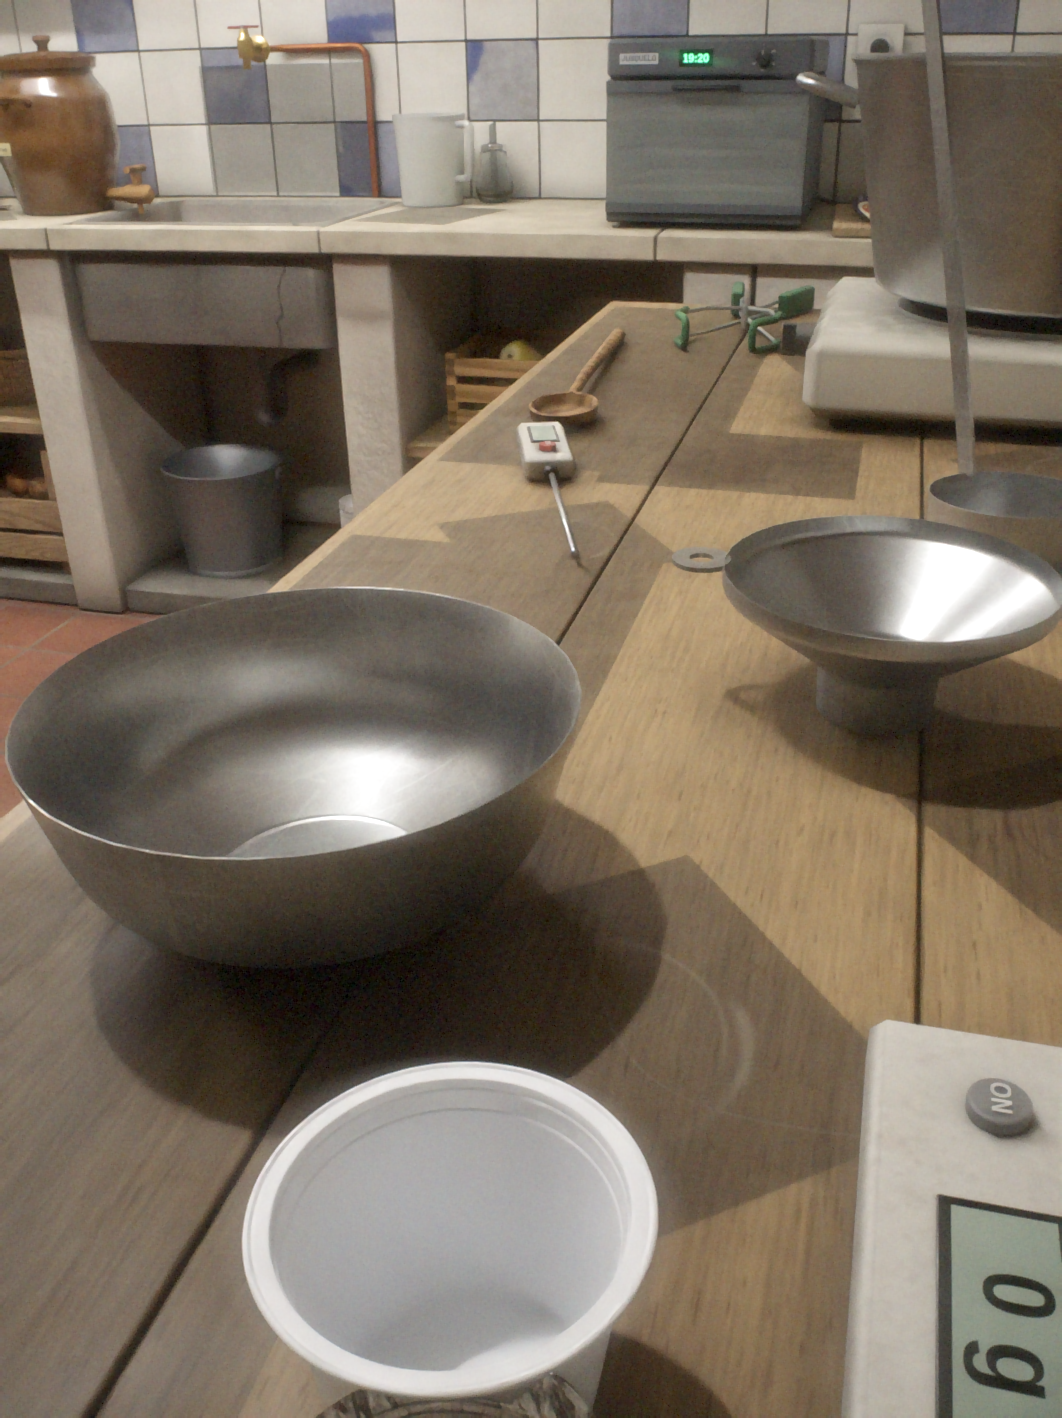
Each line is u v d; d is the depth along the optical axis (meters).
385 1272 0.263
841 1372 0.255
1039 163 0.748
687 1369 0.256
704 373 1.030
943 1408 0.224
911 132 0.800
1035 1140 0.281
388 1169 0.255
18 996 0.363
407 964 0.373
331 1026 0.352
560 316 2.716
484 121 2.568
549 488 0.770
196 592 2.754
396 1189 0.258
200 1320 0.268
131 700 0.421
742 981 0.364
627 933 0.385
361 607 0.450
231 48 2.635
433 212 2.421
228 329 2.416
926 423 0.853
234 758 0.443
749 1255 0.281
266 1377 0.256
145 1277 0.279
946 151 0.642
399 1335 0.263
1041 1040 0.340
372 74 2.575
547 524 0.713
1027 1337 0.236
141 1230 0.290
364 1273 0.258
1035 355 0.809
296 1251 0.232
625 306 1.300
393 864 0.312
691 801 0.451
